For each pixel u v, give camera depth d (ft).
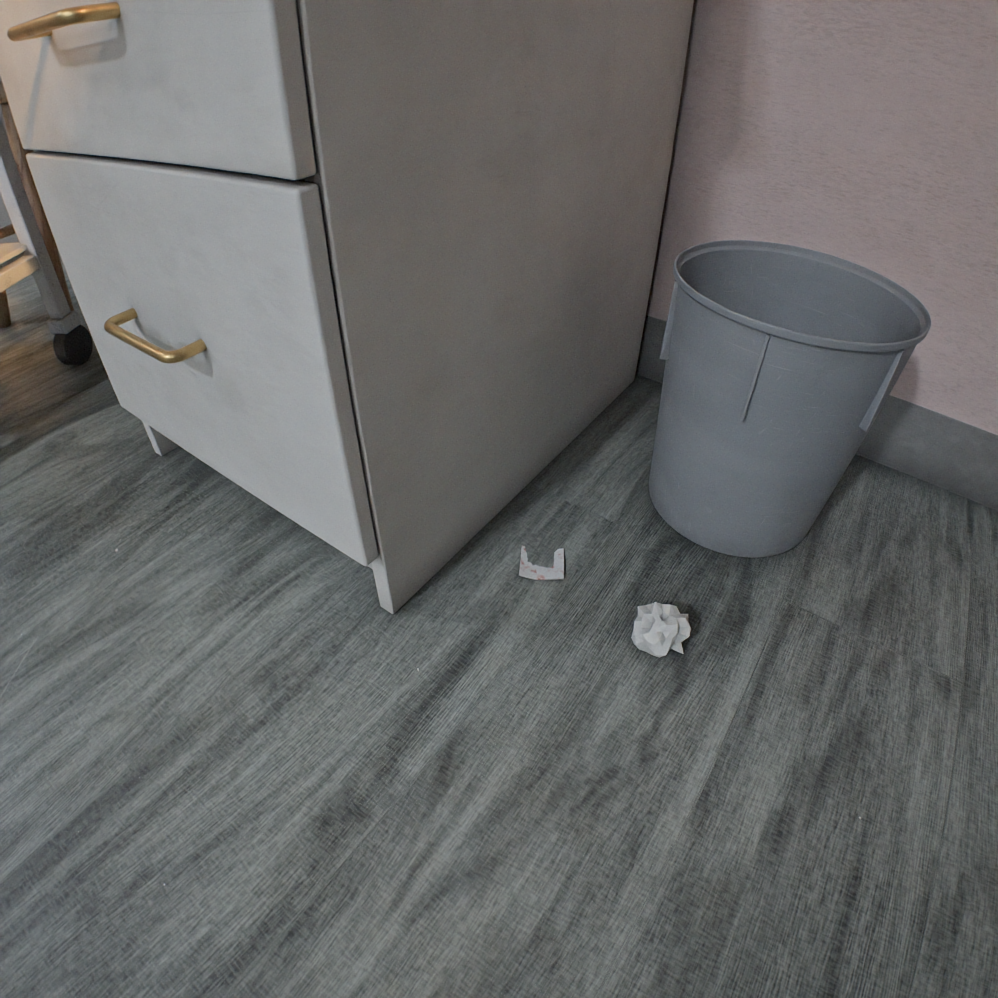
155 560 1.962
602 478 2.339
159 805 1.338
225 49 0.860
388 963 1.112
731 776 1.437
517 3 1.168
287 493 1.647
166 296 1.451
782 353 1.472
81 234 1.585
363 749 1.487
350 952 1.125
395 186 1.128
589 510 2.197
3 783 1.331
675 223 2.426
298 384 1.289
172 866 1.231
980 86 1.536
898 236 1.945
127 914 1.137
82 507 2.157
